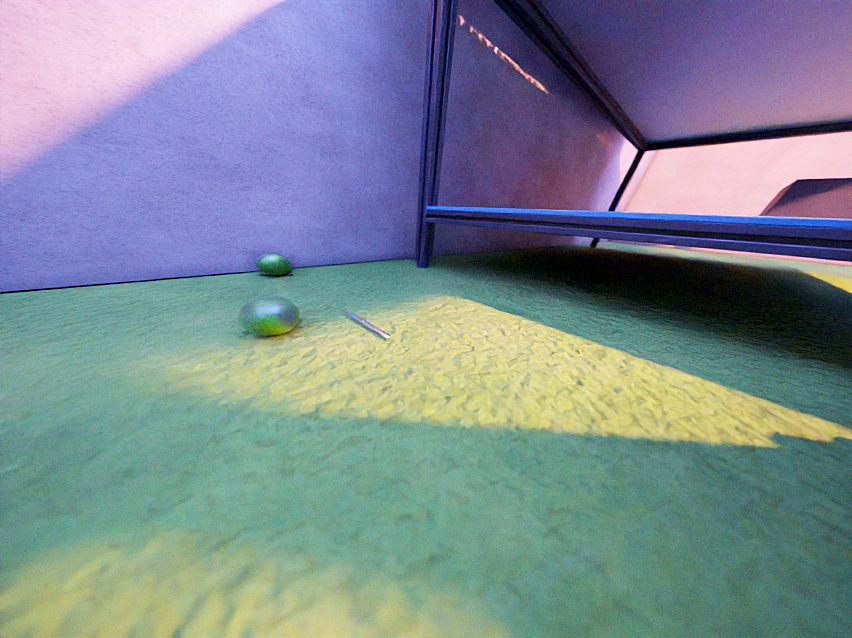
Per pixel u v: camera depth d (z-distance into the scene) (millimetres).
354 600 111
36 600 106
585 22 634
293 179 582
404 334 357
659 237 366
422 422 208
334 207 674
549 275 813
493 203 1105
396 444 187
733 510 157
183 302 418
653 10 587
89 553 120
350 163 643
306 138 558
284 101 504
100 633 99
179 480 154
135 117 402
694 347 374
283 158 550
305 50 486
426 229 719
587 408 236
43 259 415
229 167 502
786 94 897
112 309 377
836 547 141
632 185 2255
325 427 198
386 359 294
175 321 352
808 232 277
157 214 472
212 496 147
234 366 264
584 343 364
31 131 353
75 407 201
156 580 113
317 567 120
